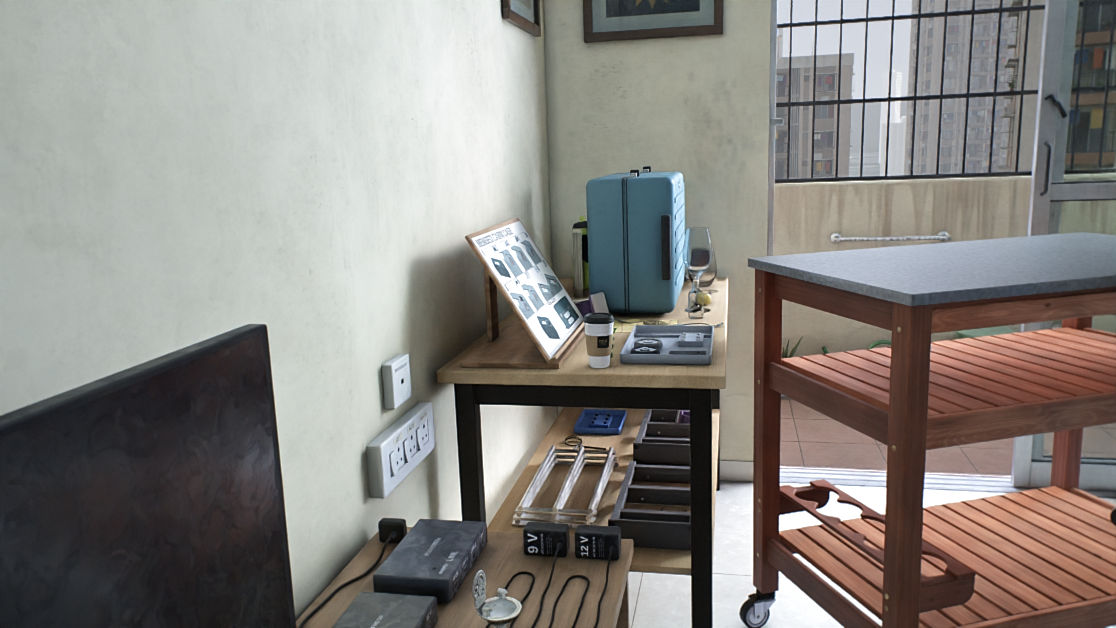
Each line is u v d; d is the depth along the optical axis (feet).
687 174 9.592
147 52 3.103
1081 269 5.500
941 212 12.971
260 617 2.926
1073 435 7.592
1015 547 6.621
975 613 5.760
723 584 7.793
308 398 4.271
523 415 8.700
